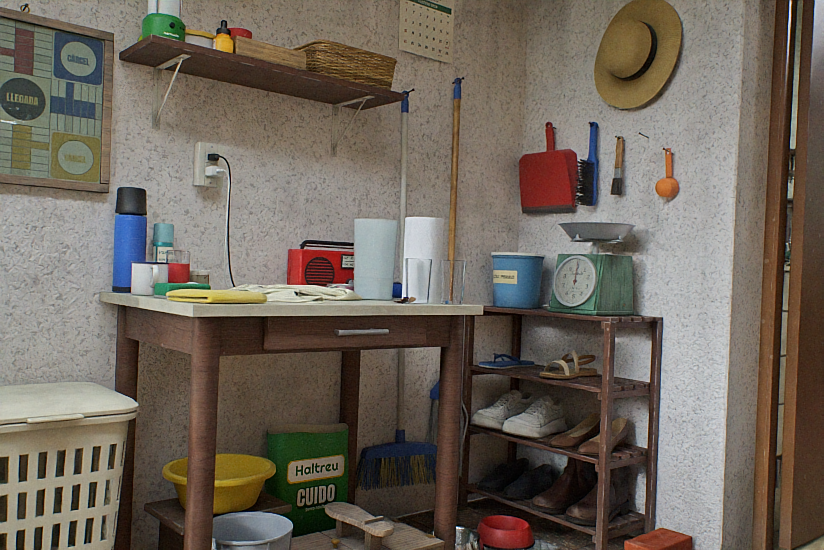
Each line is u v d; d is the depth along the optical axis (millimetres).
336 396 2391
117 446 1601
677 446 2369
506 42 2825
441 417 1988
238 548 1594
